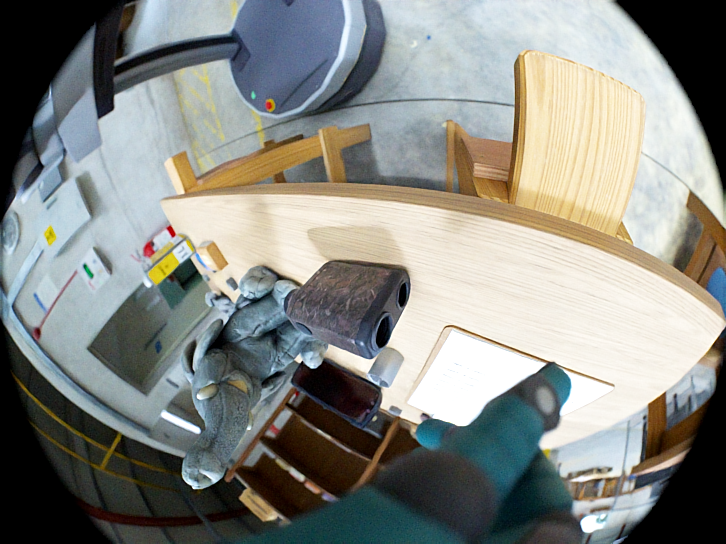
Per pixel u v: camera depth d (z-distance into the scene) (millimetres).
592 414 147
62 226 455
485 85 455
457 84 498
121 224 1051
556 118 70
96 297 899
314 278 180
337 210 166
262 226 240
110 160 772
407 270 170
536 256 106
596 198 80
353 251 188
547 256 101
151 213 1299
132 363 1909
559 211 102
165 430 1751
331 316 143
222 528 1871
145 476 1651
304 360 305
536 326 134
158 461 2448
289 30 369
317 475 1395
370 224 159
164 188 1346
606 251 75
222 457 135
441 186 780
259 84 549
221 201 258
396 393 395
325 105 632
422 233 141
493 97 469
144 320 2584
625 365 92
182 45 268
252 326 253
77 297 704
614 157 58
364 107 702
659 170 189
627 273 69
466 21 319
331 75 454
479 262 131
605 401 124
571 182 87
